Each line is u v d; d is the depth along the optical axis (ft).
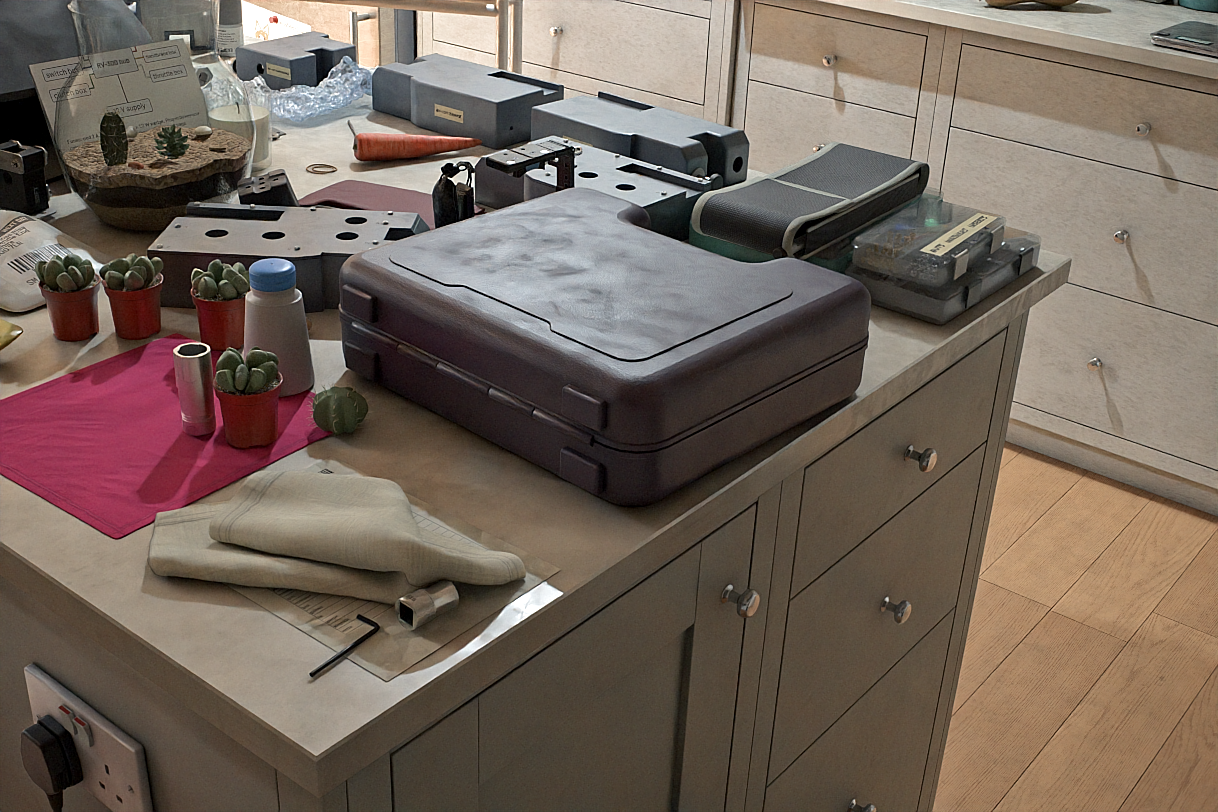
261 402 3.665
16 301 4.446
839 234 4.893
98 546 3.304
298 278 4.469
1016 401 10.054
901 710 5.665
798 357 3.787
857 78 9.995
